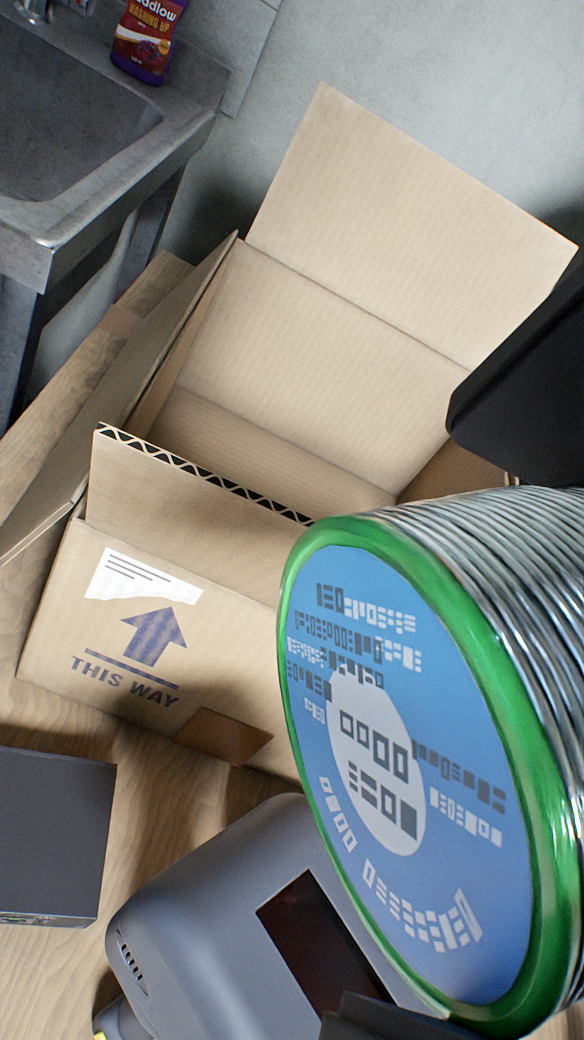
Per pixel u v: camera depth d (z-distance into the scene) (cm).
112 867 36.2
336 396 61.7
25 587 43.9
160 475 18.8
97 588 32.2
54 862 32.7
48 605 33.9
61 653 36.9
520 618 5.1
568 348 7.9
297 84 92.4
